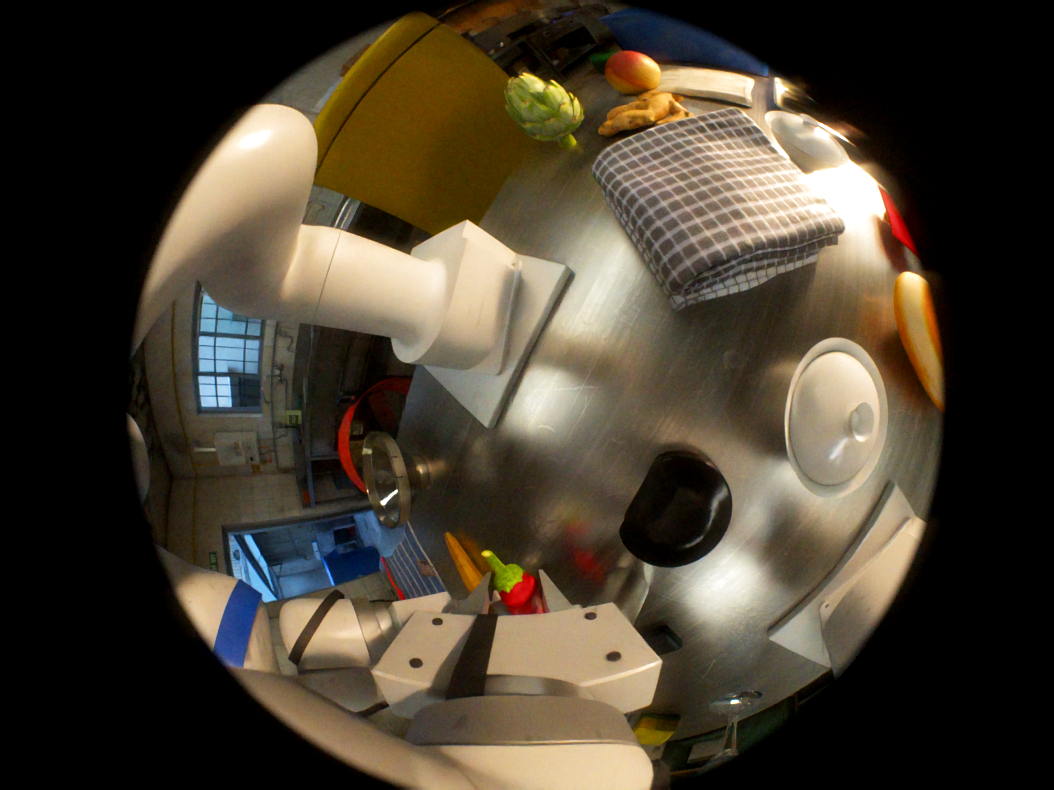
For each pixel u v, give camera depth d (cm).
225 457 105.3
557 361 22.7
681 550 13.0
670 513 13.7
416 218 88.9
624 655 6.2
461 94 33.9
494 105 41.4
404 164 57.5
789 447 8.9
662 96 10.5
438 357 21.4
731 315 14.3
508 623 9.6
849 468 5.6
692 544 12.6
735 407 14.3
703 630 13.0
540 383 23.6
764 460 12.8
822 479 7.2
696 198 9.6
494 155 65.1
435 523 33.8
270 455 161.2
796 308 10.9
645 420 18.3
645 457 18.2
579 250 21.3
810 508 9.7
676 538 13.2
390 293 15.4
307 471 165.6
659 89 11.8
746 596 11.5
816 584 7.3
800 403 8.5
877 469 5.4
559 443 22.4
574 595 20.9
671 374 17.2
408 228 157.4
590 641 7.6
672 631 14.6
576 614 10.2
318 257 9.9
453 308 18.4
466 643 6.9
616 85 12.5
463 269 18.1
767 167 6.2
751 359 13.6
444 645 7.2
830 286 8.4
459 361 23.7
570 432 21.9
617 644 7.1
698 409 16.0
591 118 19.2
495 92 35.7
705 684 10.3
